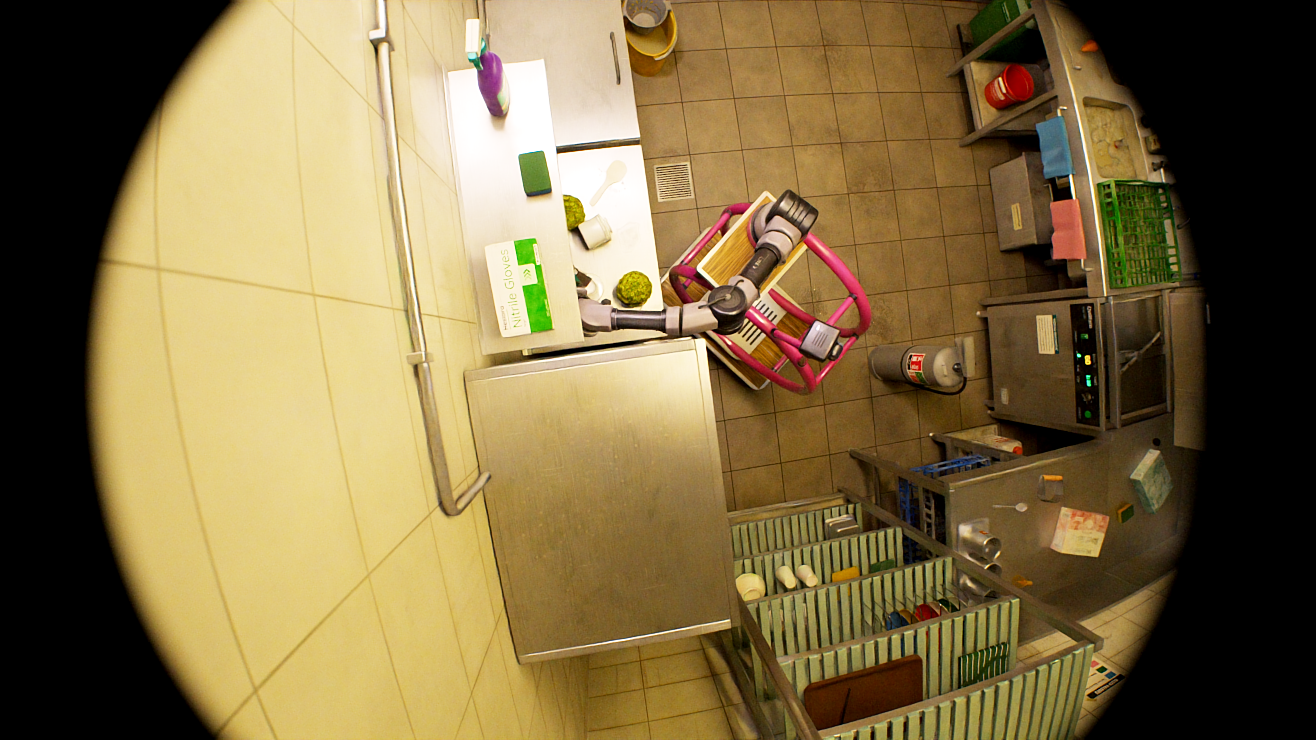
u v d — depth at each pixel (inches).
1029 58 107.99
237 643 11.57
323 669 15.15
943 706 44.22
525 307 43.72
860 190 108.85
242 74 14.36
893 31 107.01
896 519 89.97
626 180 70.08
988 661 58.26
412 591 23.38
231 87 13.79
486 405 38.04
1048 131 80.67
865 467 113.58
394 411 24.86
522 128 45.03
